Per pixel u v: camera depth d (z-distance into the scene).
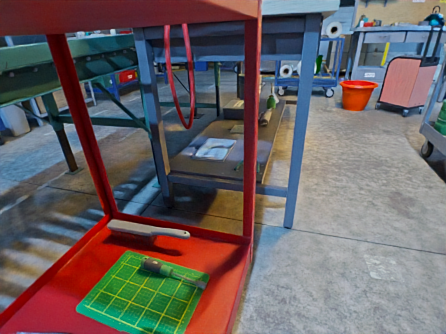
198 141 1.559
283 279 0.913
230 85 4.444
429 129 1.606
